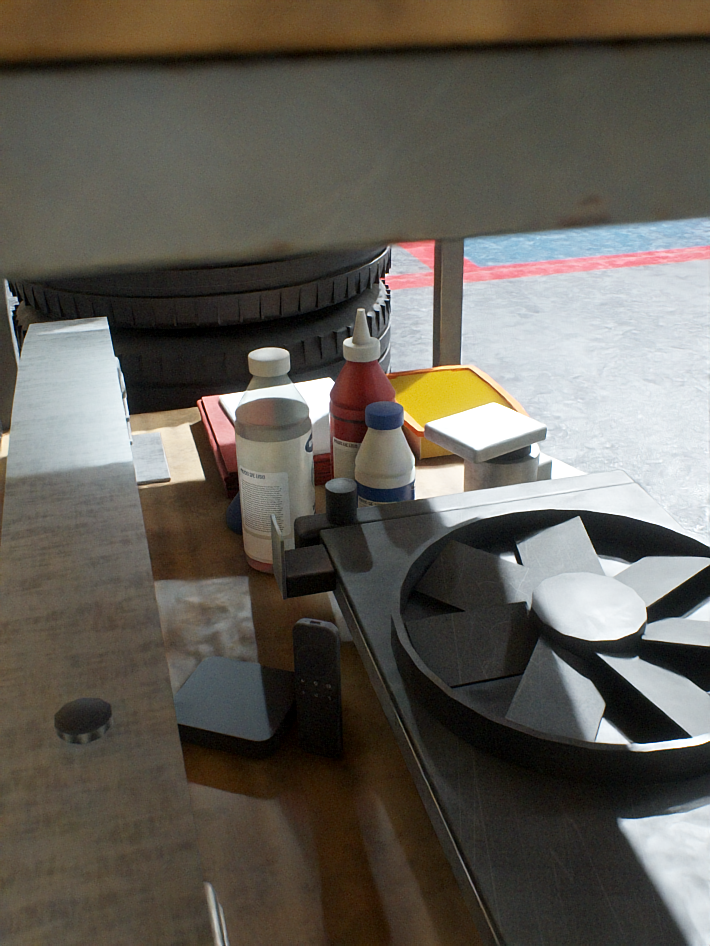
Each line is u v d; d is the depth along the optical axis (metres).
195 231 0.174
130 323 1.673
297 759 0.893
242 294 1.652
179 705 0.927
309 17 0.155
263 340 1.717
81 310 1.686
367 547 1.026
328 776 0.874
